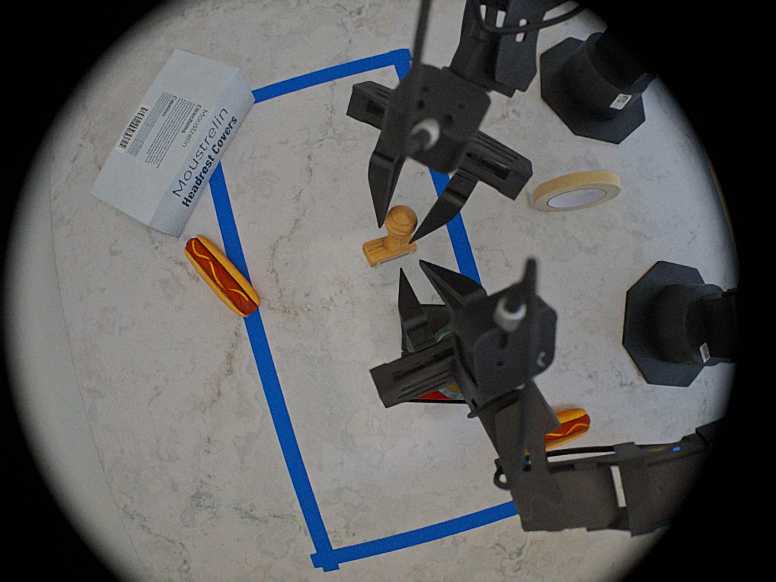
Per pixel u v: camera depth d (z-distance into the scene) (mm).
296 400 480
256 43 501
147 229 492
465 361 176
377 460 476
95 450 476
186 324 486
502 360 156
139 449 480
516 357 158
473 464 474
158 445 480
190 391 482
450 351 252
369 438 477
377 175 265
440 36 498
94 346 486
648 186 486
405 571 469
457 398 439
